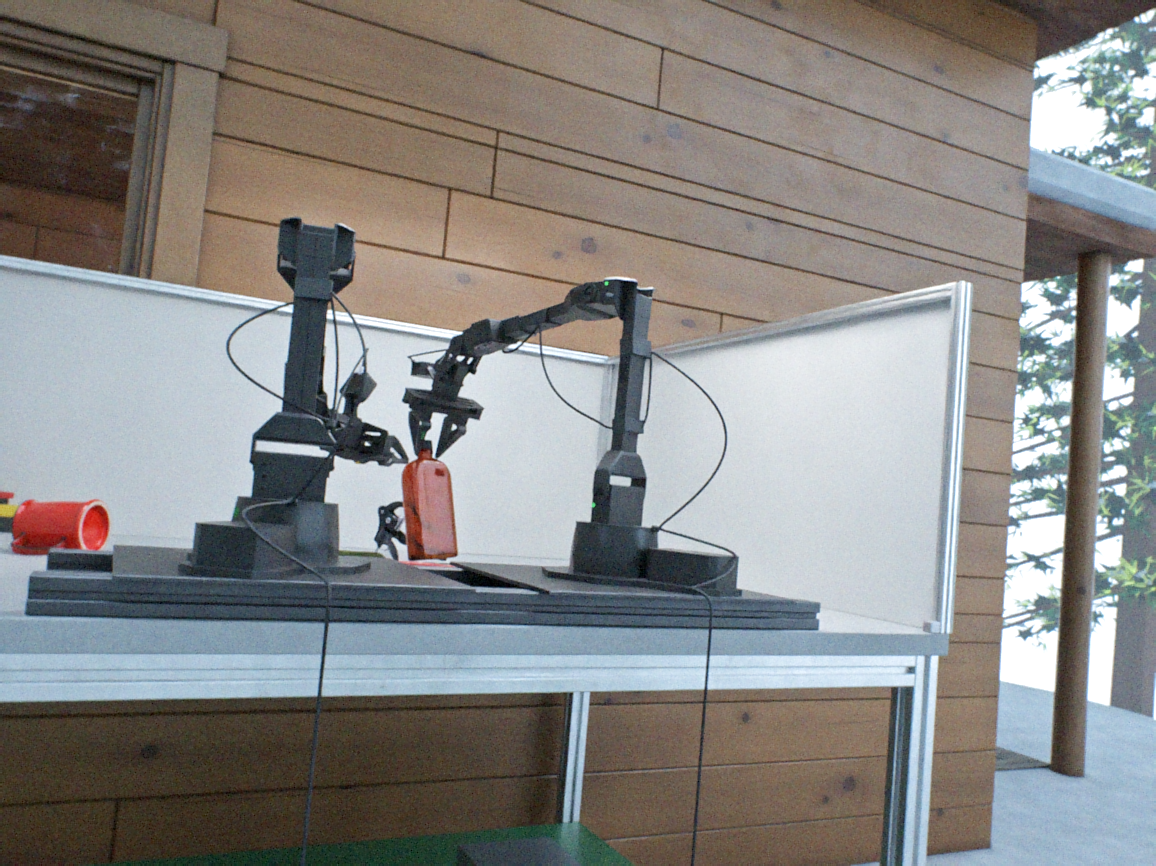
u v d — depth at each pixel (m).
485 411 2.399
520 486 2.439
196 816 2.123
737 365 2.035
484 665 1.113
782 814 2.846
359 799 2.285
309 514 1.123
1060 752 4.372
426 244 2.388
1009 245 3.337
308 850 2.092
